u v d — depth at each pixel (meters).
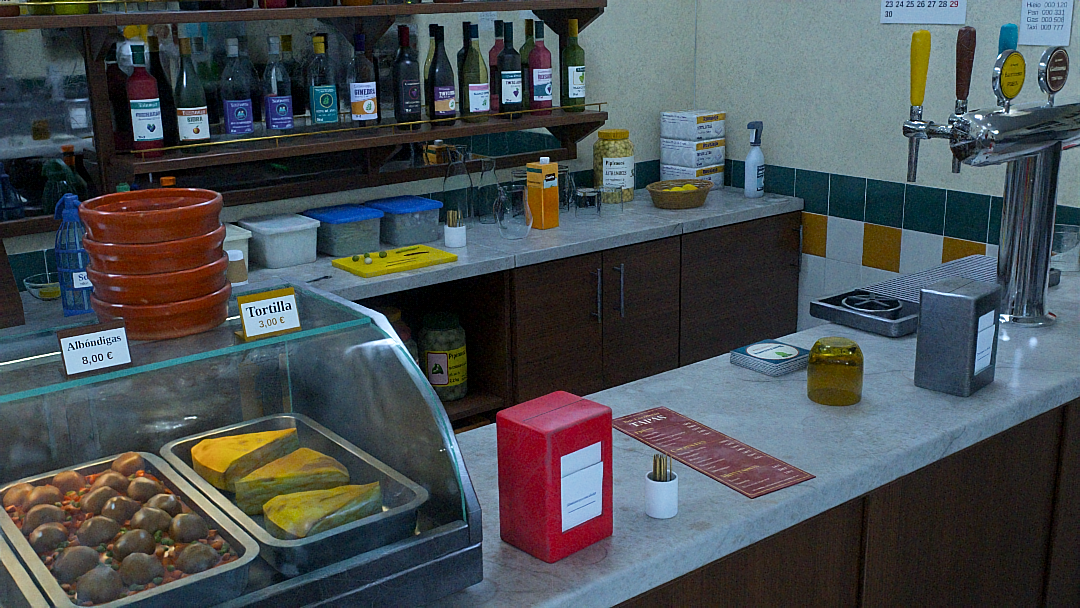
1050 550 2.119
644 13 4.063
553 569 1.174
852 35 3.687
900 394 1.646
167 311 1.106
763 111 4.044
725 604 1.551
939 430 1.512
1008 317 1.962
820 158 3.881
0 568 1.015
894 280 2.137
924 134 1.914
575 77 3.718
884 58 3.607
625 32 4.027
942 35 3.431
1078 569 2.223
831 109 3.807
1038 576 2.122
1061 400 1.686
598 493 1.217
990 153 1.776
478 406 3.318
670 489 1.270
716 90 4.205
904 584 1.830
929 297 1.630
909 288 2.081
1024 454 1.990
